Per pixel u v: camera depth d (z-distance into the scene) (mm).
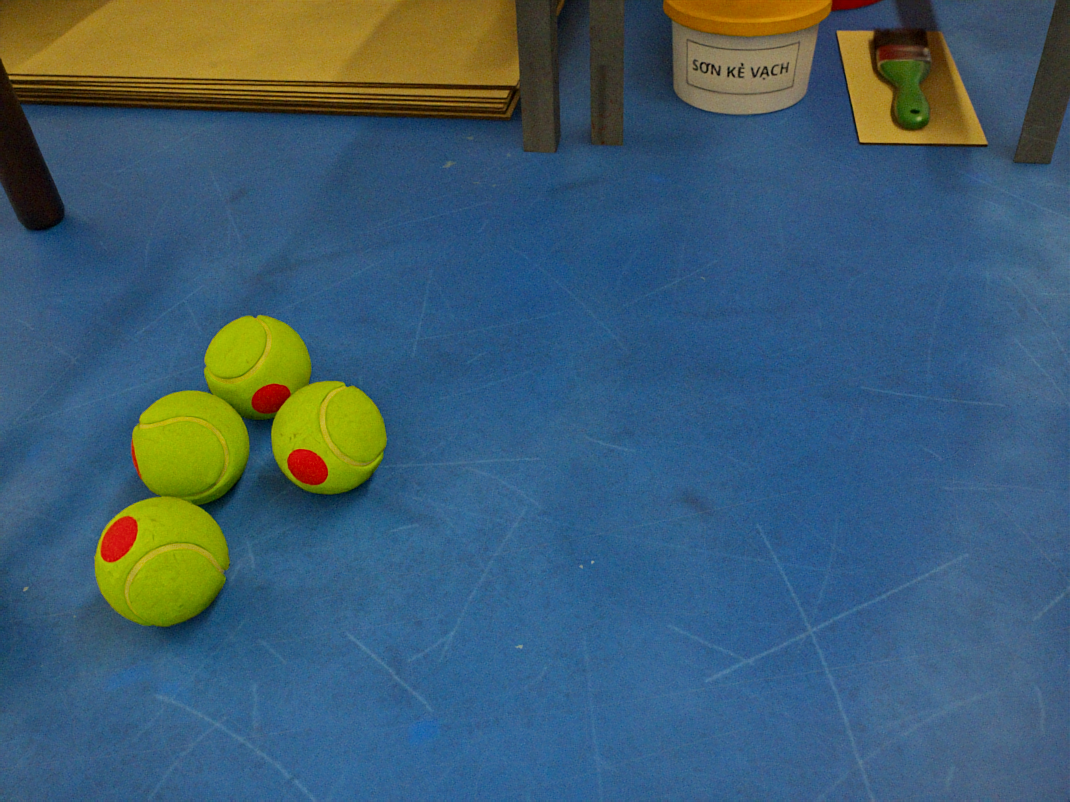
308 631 556
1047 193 865
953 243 814
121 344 767
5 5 1278
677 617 550
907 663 521
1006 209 849
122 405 712
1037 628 533
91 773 497
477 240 854
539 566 582
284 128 1037
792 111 1008
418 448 663
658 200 889
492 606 562
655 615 552
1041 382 681
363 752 498
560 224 867
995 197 864
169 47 1141
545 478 636
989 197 865
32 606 579
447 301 788
